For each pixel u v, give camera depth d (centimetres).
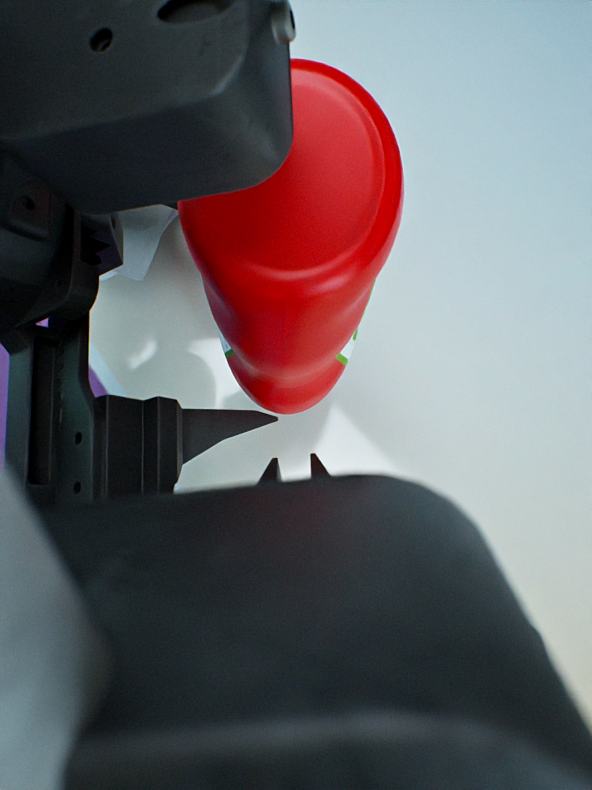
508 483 29.1
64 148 10.3
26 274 15.4
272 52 10.6
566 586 28.3
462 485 29.1
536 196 32.1
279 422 29.5
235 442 29.2
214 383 29.8
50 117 9.9
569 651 27.7
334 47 33.6
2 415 29.3
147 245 28.1
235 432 21.3
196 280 30.8
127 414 16.4
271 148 11.0
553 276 31.2
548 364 30.3
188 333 30.2
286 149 11.4
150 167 10.9
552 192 32.1
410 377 30.0
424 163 32.3
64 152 10.4
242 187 11.6
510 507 28.9
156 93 9.5
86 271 15.4
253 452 29.2
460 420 29.7
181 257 31.0
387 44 33.7
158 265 30.9
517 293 31.0
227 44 9.4
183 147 10.4
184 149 10.4
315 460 17.4
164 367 29.9
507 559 28.4
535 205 32.0
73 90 9.9
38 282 15.7
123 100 9.6
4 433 29.1
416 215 31.7
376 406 29.7
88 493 15.4
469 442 29.5
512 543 28.6
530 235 31.6
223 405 29.6
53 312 15.6
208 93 9.3
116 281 30.7
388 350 30.3
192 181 11.3
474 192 32.1
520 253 31.4
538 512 28.9
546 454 29.4
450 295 30.9
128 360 29.9
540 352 30.4
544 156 32.5
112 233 16.9
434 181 32.1
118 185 11.3
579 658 27.7
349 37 33.7
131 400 16.5
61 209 15.5
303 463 29.1
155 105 9.5
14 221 14.4
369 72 33.3
